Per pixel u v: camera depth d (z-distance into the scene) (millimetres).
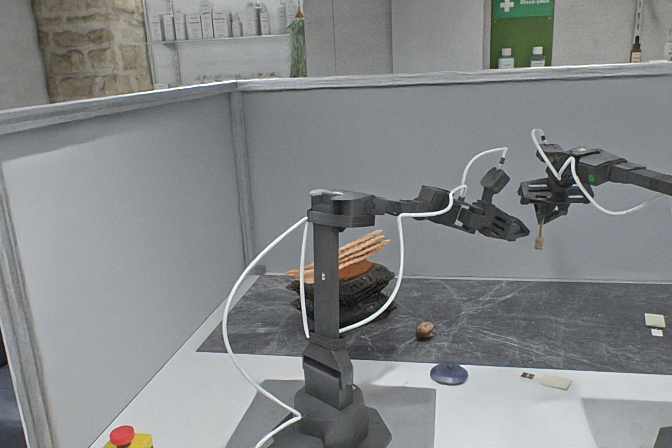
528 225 1734
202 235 1576
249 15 3101
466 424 1096
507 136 1674
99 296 1114
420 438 1041
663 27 2038
